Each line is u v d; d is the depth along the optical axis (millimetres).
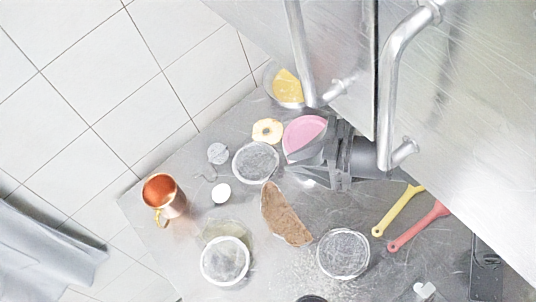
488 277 854
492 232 359
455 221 939
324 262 927
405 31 242
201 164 1139
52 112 868
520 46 208
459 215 395
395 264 922
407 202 984
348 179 604
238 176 1065
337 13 342
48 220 1050
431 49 275
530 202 284
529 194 280
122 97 971
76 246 1109
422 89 315
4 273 1004
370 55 345
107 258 1265
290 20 318
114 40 862
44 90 823
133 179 1172
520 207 299
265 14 462
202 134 1183
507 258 364
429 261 909
